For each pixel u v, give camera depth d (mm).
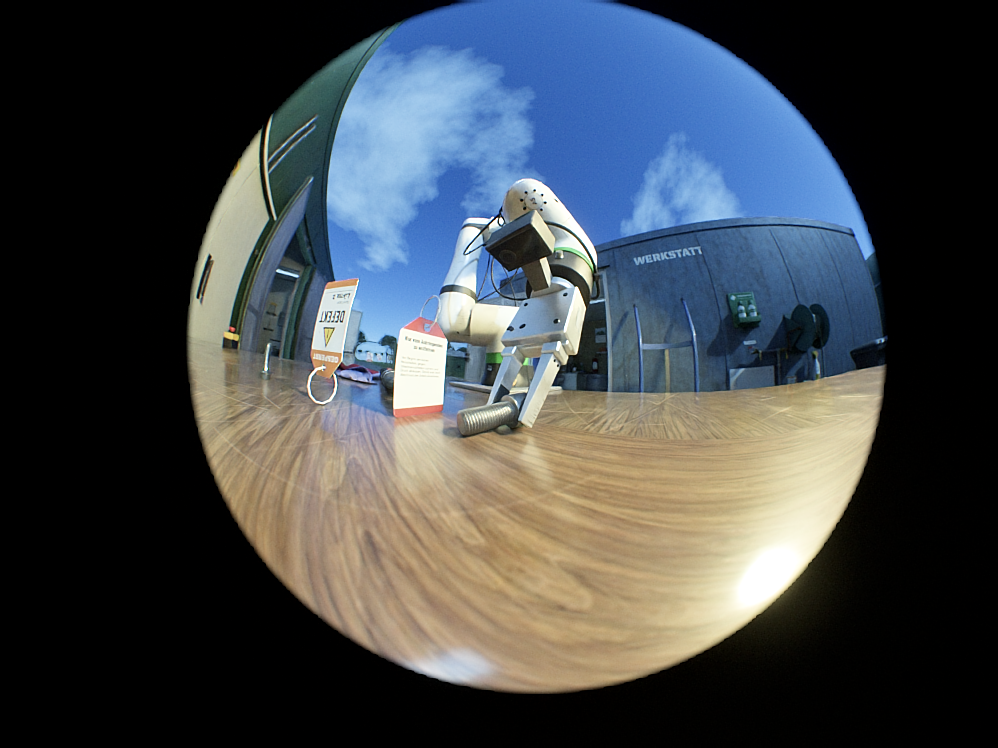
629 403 276
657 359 1492
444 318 469
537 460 88
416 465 64
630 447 99
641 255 1698
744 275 991
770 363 786
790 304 645
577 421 177
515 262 197
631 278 1750
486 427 123
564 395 410
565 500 53
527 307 230
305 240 828
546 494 57
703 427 110
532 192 228
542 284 212
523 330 194
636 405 253
